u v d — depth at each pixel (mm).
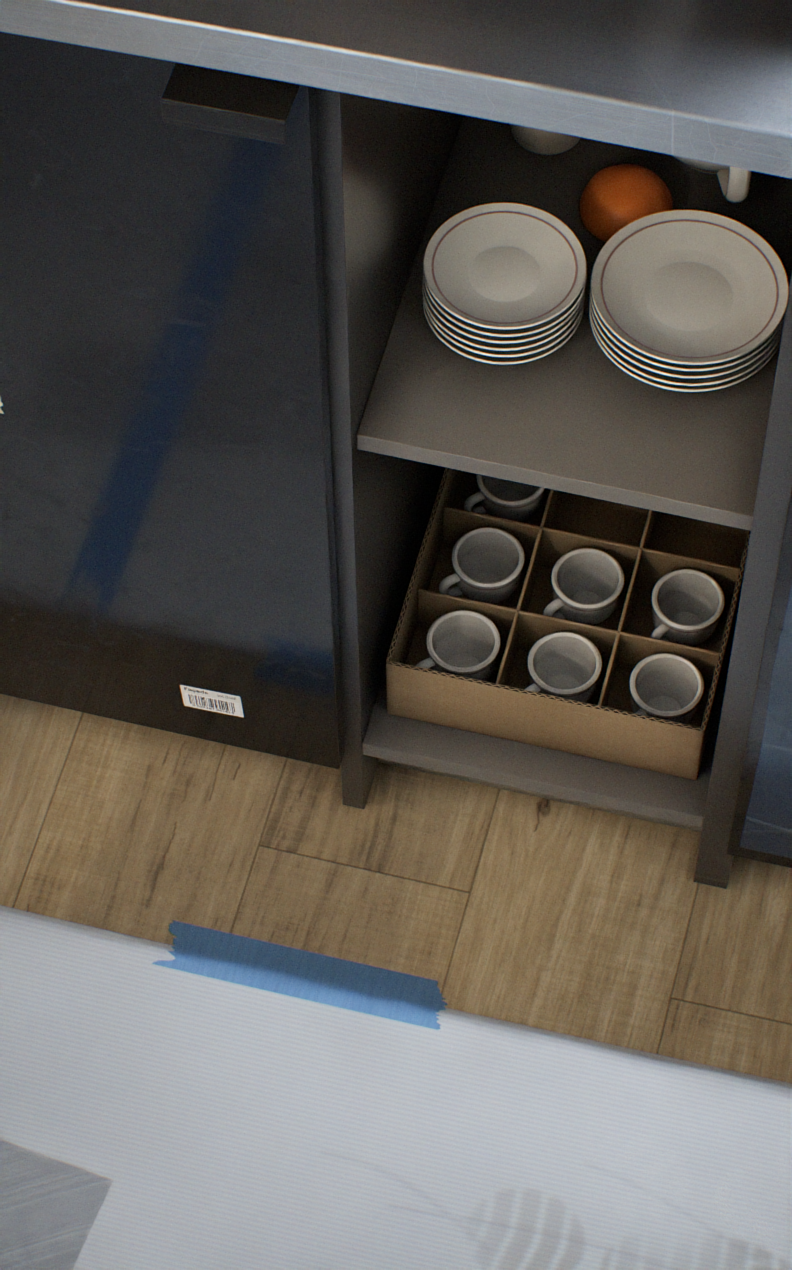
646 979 2652
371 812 2740
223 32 1834
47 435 2316
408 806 2743
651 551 2668
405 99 1845
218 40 1841
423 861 2714
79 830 2732
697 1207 2538
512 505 2700
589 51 1820
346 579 2423
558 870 2709
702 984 2649
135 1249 2521
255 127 1899
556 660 2654
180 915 2687
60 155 2024
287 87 1902
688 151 1820
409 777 2759
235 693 2578
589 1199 2543
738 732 2468
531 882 2703
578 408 2284
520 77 1809
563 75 1810
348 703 2588
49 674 2633
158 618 2506
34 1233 2528
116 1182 2553
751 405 2285
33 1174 2557
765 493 2183
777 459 2145
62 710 2797
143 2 1844
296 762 2767
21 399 2284
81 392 2256
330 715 2569
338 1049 2617
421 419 2279
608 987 2648
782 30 1829
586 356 2309
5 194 2075
